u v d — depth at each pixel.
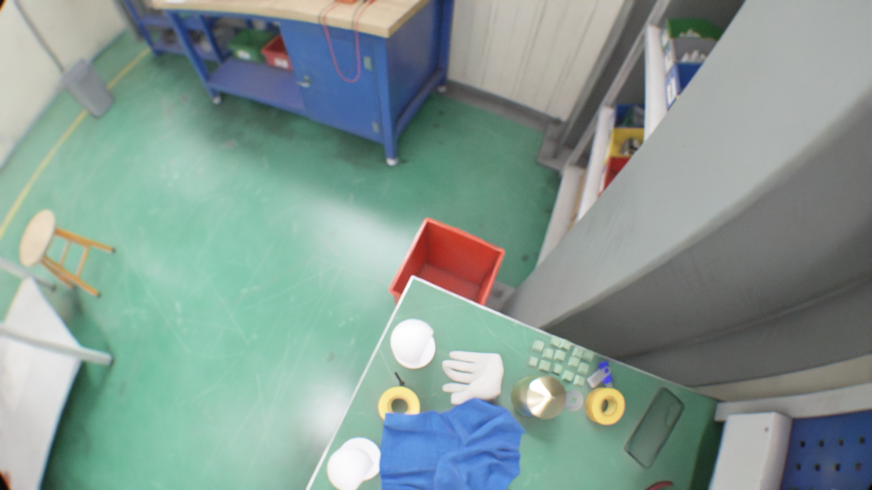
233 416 1.156
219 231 1.503
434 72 1.807
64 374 0.909
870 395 0.200
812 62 0.140
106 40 2.274
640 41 0.965
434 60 1.719
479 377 0.538
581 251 0.637
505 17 1.471
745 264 0.422
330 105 1.478
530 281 1.044
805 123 0.149
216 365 1.237
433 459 0.482
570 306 0.567
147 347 1.224
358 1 1.033
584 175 1.554
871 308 0.252
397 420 0.479
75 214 1.476
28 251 0.902
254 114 1.843
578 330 0.987
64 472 0.851
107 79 2.053
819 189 0.253
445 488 0.450
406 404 0.520
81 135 1.761
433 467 0.469
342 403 1.228
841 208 0.246
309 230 1.536
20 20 1.200
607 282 0.449
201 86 1.960
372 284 1.447
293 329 1.338
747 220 0.357
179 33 1.351
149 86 1.978
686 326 0.674
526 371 0.554
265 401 1.200
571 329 1.005
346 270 1.466
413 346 0.452
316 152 1.732
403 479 0.455
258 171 1.664
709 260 0.461
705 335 0.668
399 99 1.524
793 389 0.393
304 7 1.013
